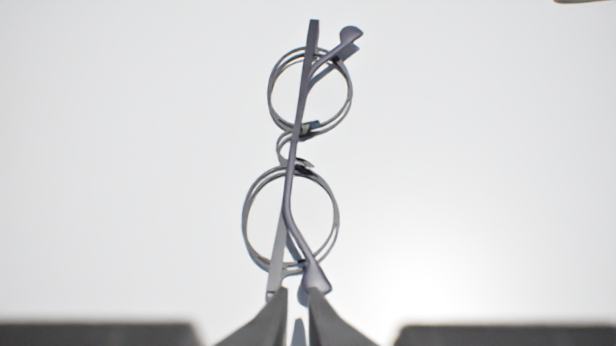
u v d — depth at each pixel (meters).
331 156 0.209
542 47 0.230
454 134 0.211
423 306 0.179
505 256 0.186
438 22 0.240
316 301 0.119
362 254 0.189
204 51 0.239
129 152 0.215
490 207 0.195
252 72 0.231
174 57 0.238
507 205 0.195
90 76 0.235
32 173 0.212
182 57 0.237
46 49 0.244
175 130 0.219
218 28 0.245
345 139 0.212
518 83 0.221
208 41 0.241
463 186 0.200
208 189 0.204
